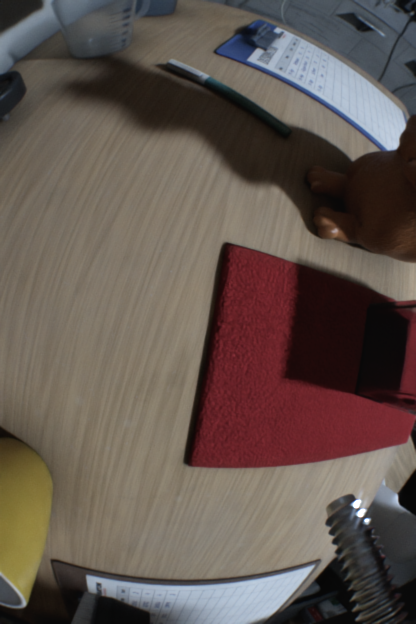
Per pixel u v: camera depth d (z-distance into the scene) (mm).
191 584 151
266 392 163
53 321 140
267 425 163
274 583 169
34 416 135
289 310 167
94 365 145
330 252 178
